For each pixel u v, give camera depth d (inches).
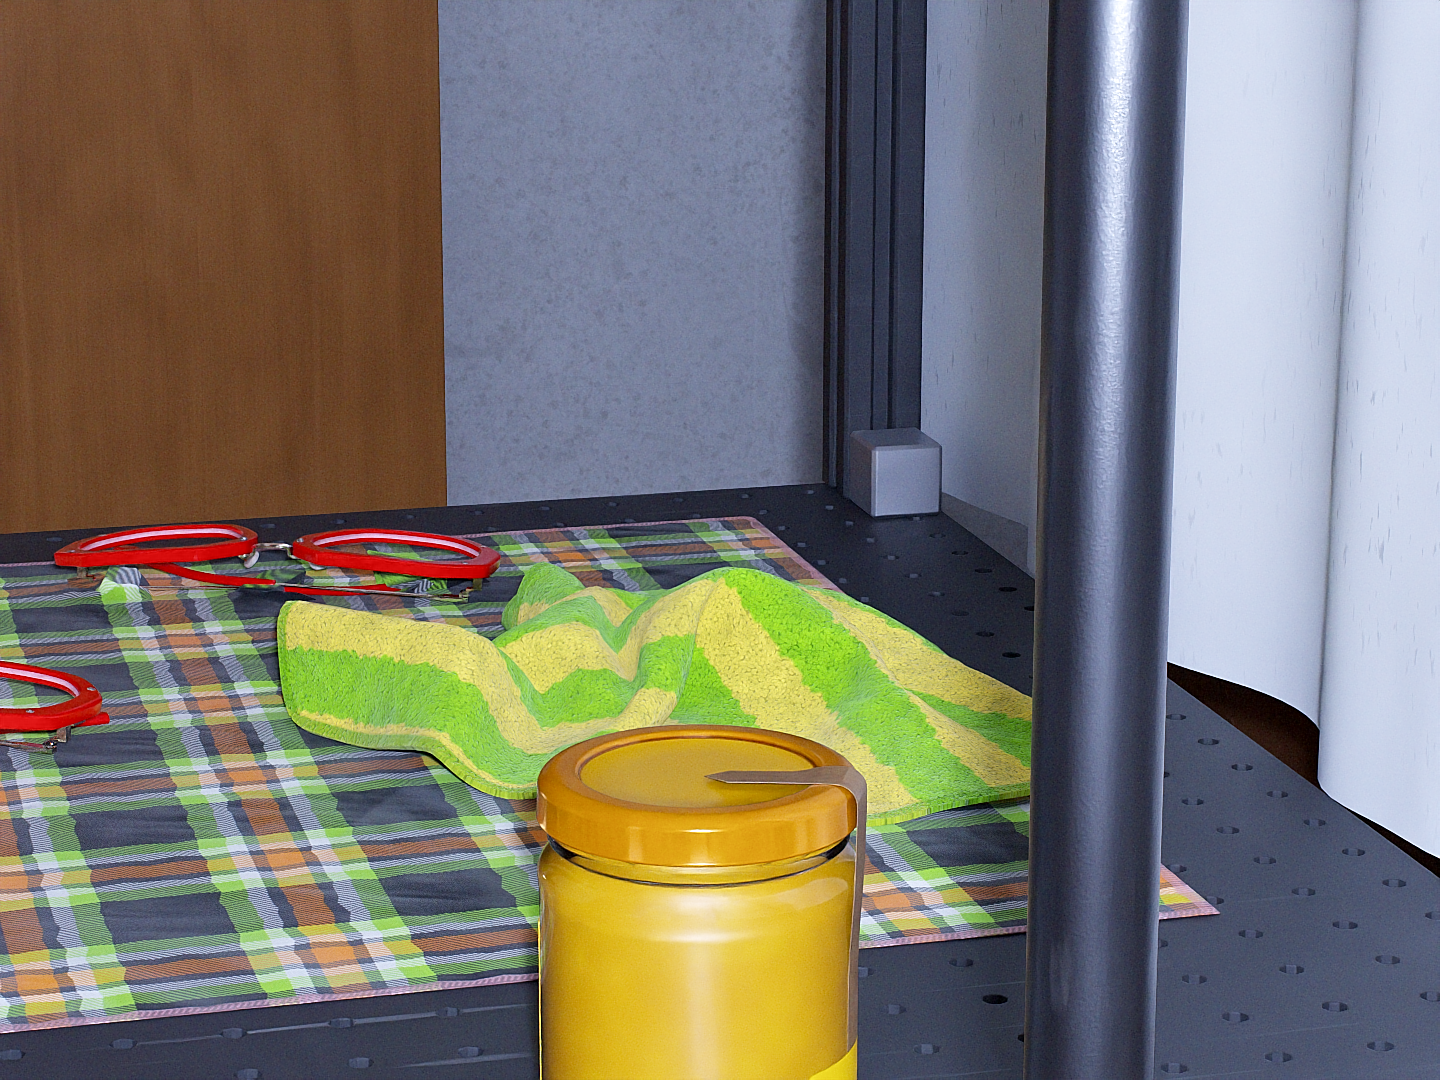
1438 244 36.88
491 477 108.93
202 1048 32.81
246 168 102.40
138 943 35.30
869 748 39.99
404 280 104.31
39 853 37.86
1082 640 18.85
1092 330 18.44
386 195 103.58
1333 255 40.98
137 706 42.93
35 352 102.18
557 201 107.37
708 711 41.88
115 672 44.30
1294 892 36.94
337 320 104.11
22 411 102.50
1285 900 36.60
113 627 46.26
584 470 109.60
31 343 102.09
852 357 52.46
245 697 43.29
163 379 103.27
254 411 104.15
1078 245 18.37
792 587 41.99
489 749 40.18
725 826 28.23
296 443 104.68
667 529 51.21
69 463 103.19
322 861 37.62
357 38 102.28
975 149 51.79
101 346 102.60
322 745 41.46
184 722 42.31
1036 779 19.26
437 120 103.41
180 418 103.67
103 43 100.57
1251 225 42.63
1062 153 18.34
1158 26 18.07
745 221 108.95
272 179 102.65
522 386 108.48
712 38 107.33
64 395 102.68
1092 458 18.60
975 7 51.42
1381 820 38.84
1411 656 38.00
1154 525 18.76
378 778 40.29
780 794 28.96
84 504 103.58
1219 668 44.19
